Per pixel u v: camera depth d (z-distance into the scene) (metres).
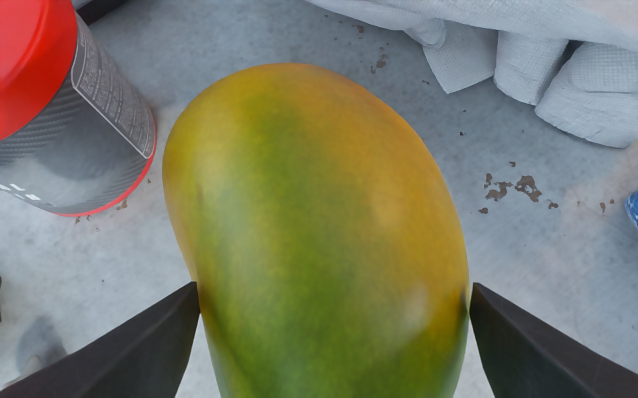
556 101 0.202
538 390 0.089
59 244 0.212
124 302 0.203
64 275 0.208
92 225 0.214
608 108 0.196
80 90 0.155
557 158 0.213
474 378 0.188
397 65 0.230
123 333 0.096
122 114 0.184
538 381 0.089
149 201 0.216
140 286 0.205
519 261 0.200
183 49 0.238
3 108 0.130
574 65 0.198
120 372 0.087
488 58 0.226
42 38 0.131
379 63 0.231
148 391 0.098
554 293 0.196
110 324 0.201
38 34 0.130
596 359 0.083
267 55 0.235
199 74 0.234
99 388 0.081
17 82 0.129
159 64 0.237
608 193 0.207
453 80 0.223
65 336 0.200
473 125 0.219
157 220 0.213
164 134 0.225
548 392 0.086
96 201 0.202
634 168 0.210
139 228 0.212
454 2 0.169
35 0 0.133
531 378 0.091
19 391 0.077
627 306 0.193
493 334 0.106
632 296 0.194
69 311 0.203
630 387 0.075
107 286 0.205
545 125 0.217
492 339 0.107
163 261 0.208
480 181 0.211
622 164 0.210
